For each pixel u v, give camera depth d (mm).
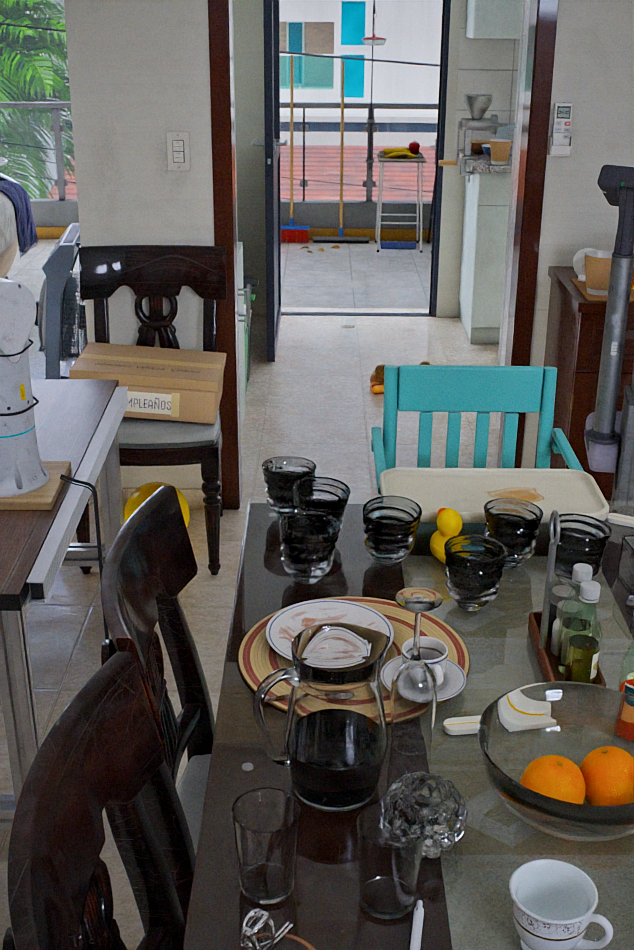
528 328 3565
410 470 2103
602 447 2739
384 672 1555
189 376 3215
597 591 1466
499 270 5449
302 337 5736
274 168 5068
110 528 3036
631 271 2590
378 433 2330
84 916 1163
